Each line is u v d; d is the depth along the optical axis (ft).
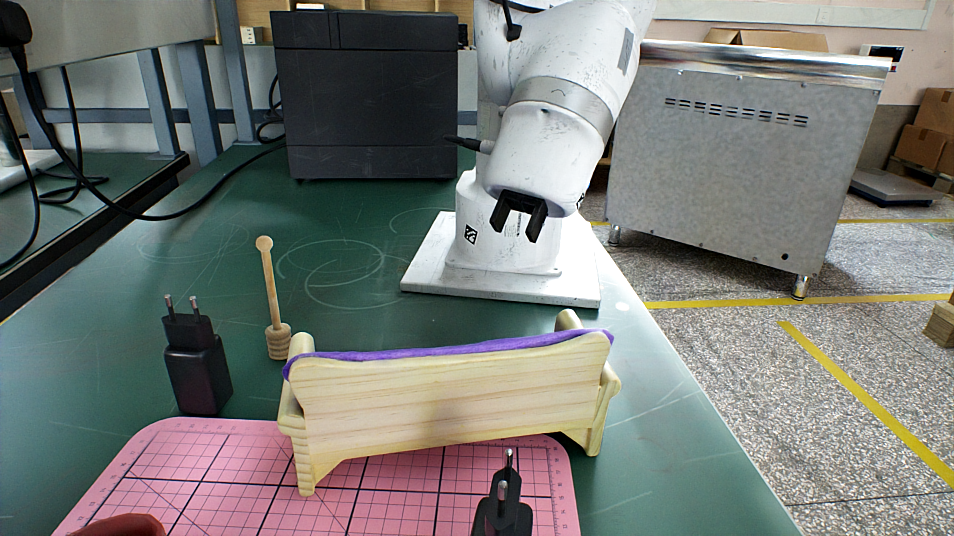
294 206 2.512
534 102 1.154
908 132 12.111
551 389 1.062
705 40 10.444
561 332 1.059
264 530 0.987
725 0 10.824
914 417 5.021
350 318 1.661
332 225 2.320
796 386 5.395
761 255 7.001
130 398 1.305
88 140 3.689
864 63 5.628
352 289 1.824
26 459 1.123
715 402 5.145
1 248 2.240
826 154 6.176
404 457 1.156
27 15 1.743
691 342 6.052
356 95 2.652
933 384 5.478
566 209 1.166
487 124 1.766
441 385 0.997
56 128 3.633
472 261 1.915
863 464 4.481
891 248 8.636
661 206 7.595
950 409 5.134
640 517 1.047
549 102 1.142
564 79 1.156
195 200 2.546
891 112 12.250
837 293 7.200
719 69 6.488
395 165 2.829
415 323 1.647
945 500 4.161
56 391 1.317
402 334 1.591
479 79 1.753
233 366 1.430
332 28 2.507
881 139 12.529
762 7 10.810
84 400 1.292
